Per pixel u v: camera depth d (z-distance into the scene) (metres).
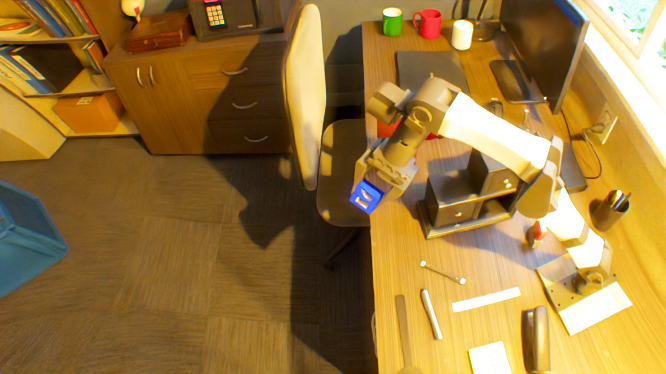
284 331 1.287
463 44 1.365
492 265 0.786
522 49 1.185
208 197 1.769
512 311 0.694
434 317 0.690
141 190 1.772
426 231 0.847
